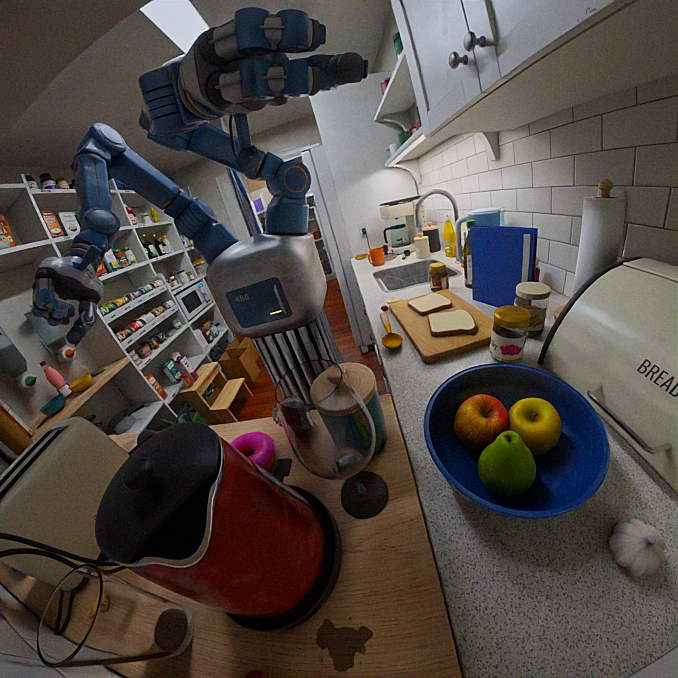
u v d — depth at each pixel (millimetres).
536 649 90
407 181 1435
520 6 137
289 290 636
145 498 108
